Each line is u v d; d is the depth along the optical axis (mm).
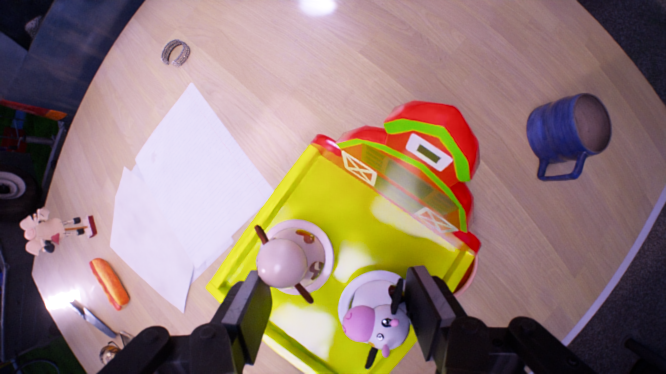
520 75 318
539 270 315
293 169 148
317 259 113
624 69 270
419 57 346
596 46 282
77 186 478
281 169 379
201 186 401
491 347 53
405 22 348
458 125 51
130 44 444
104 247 457
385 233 142
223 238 394
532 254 318
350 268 140
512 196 325
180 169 408
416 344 348
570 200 305
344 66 364
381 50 355
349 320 85
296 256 92
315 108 371
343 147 112
